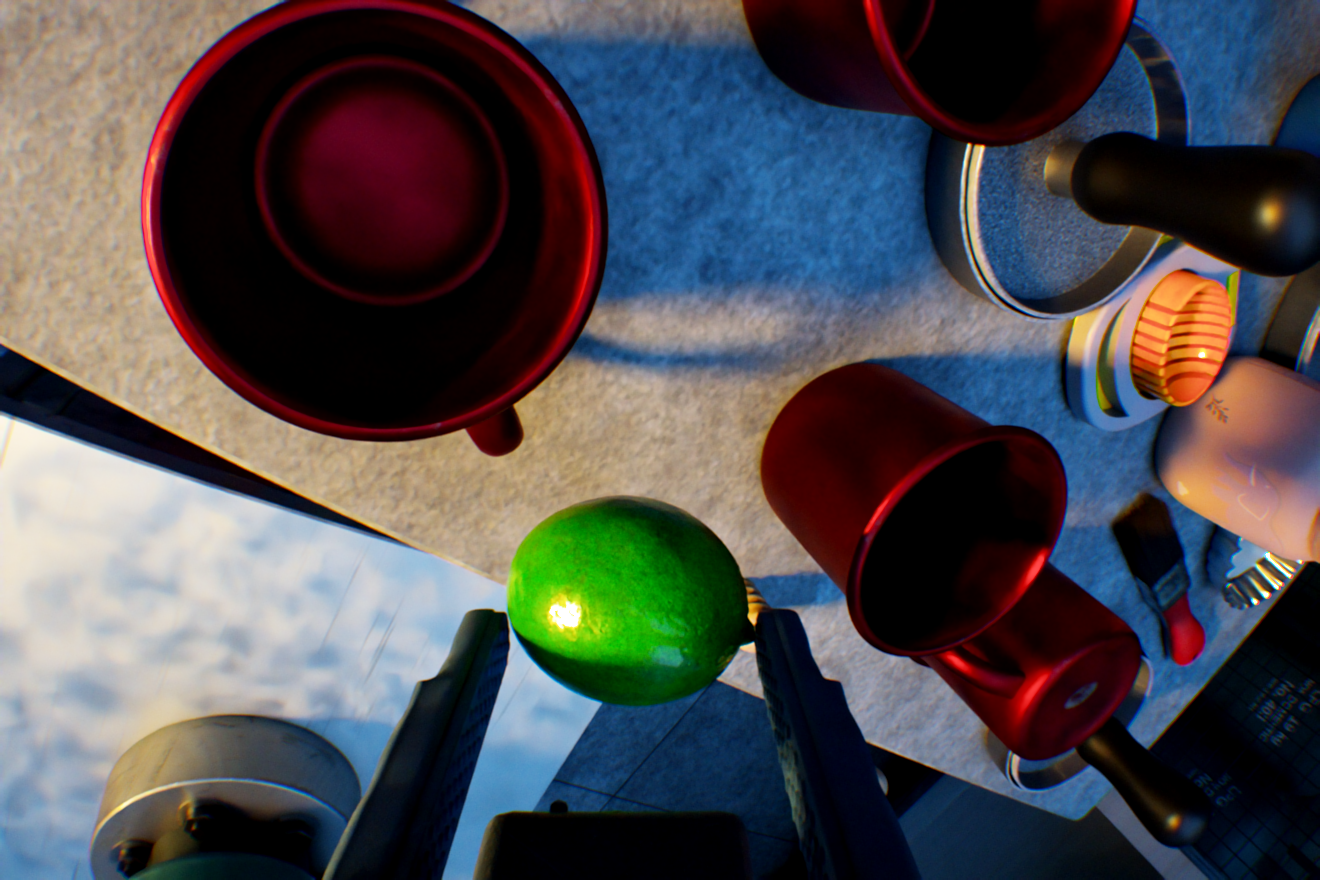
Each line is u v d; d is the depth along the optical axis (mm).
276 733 387
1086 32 187
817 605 344
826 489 249
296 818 369
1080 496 383
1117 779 401
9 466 295
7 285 183
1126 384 336
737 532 309
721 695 1540
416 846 118
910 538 304
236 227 176
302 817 370
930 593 279
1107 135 246
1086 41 187
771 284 266
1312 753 1628
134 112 179
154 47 174
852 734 148
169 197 126
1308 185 183
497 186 218
